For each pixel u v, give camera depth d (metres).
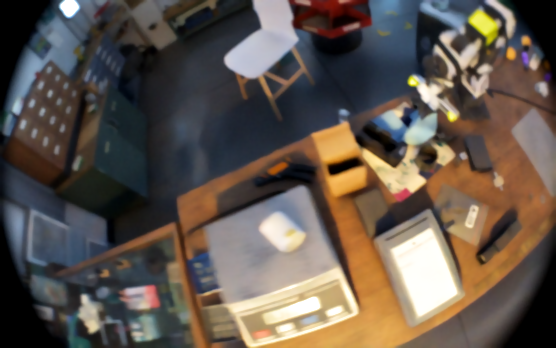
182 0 2.760
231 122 2.151
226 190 0.783
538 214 0.454
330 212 0.667
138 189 1.866
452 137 0.606
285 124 1.985
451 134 0.655
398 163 0.648
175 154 2.184
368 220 0.613
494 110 0.635
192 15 3.040
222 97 2.327
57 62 1.727
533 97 0.593
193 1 2.660
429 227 0.509
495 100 0.647
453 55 0.448
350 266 0.592
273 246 0.554
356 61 2.090
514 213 0.493
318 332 0.537
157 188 2.079
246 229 0.589
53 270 0.886
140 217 2.000
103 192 1.667
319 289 0.519
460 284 0.434
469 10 2.075
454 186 0.592
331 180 0.580
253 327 0.527
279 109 2.068
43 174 1.258
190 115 2.350
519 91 0.625
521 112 0.594
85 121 1.674
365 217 0.618
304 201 0.581
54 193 1.433
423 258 0.487
